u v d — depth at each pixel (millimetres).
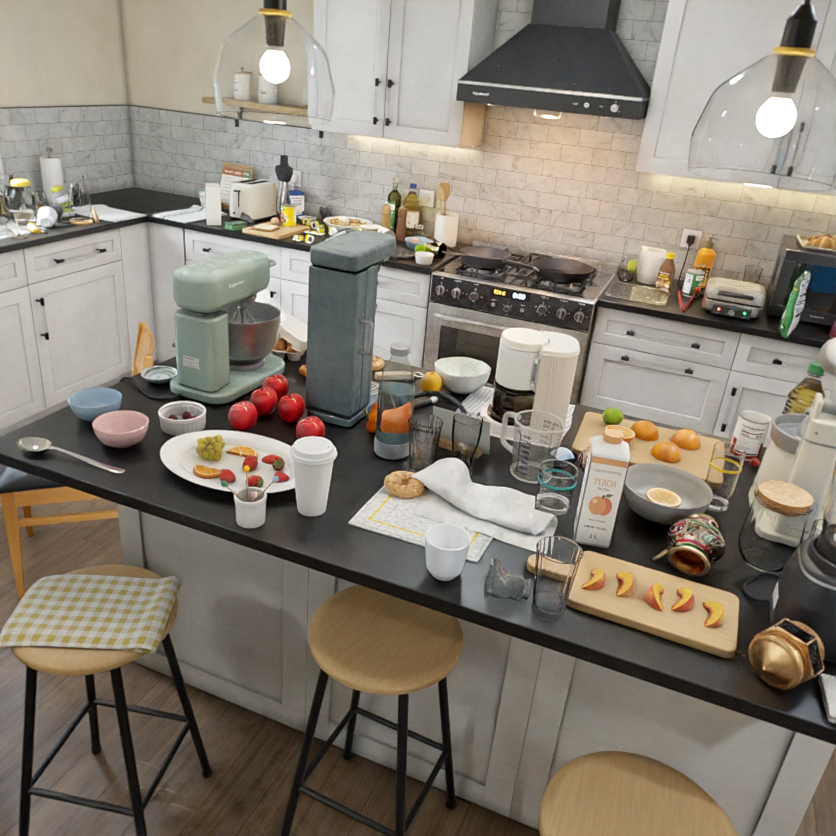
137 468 1638
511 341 1846
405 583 1356
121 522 2123
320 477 1481
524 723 1827
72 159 4170
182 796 1949
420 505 1581
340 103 3604
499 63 3183
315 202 4222
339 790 2003
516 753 1874
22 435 1728
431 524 1529
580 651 1251
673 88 3048
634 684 1672
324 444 1496
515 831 1938
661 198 3530
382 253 1826
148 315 4152
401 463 1756
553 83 3088
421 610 1697
